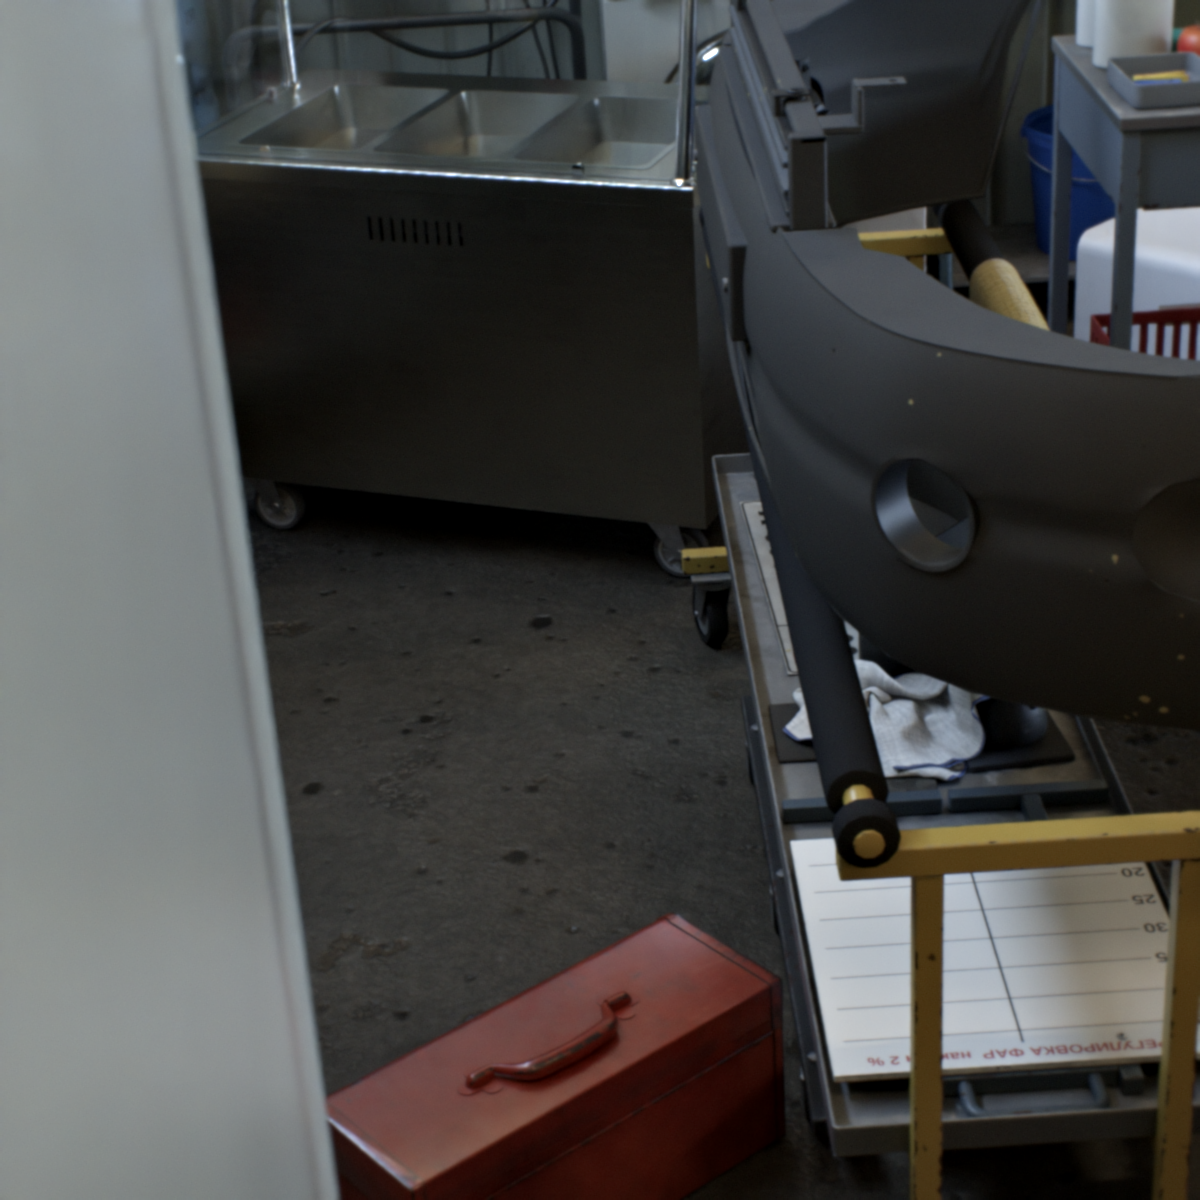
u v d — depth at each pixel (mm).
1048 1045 2203
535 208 3602
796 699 2837
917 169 3263
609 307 3630
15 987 2943
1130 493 1867
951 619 2010
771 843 2964
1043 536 1922
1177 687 1946
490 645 3688
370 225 3815
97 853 3211
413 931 3003
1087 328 4292
